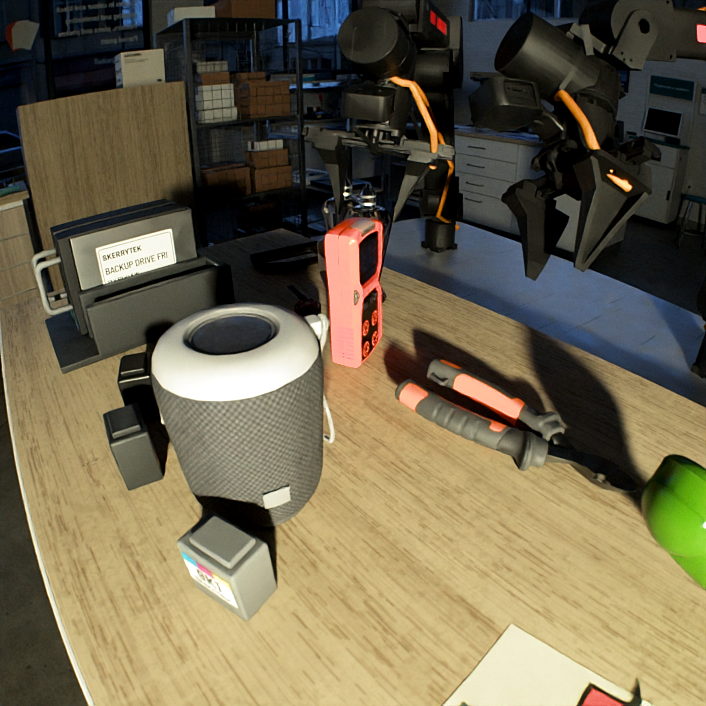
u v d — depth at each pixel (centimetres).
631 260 365.7
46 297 45.3
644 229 460.5
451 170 80.4
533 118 34.8
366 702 18.9
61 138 193.2
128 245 48.8
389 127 48.5
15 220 194.1
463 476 32.4
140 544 26.6
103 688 18.2
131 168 223.8
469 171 393.7
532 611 22.9
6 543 125.1
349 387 41.9
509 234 393.6
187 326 25.2
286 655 21.0
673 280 329.5
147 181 232.5
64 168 200.3
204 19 215.1
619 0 30.3
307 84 298.2
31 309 57.2
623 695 17.8
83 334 48.7
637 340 63.2
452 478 32.2
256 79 248.5
